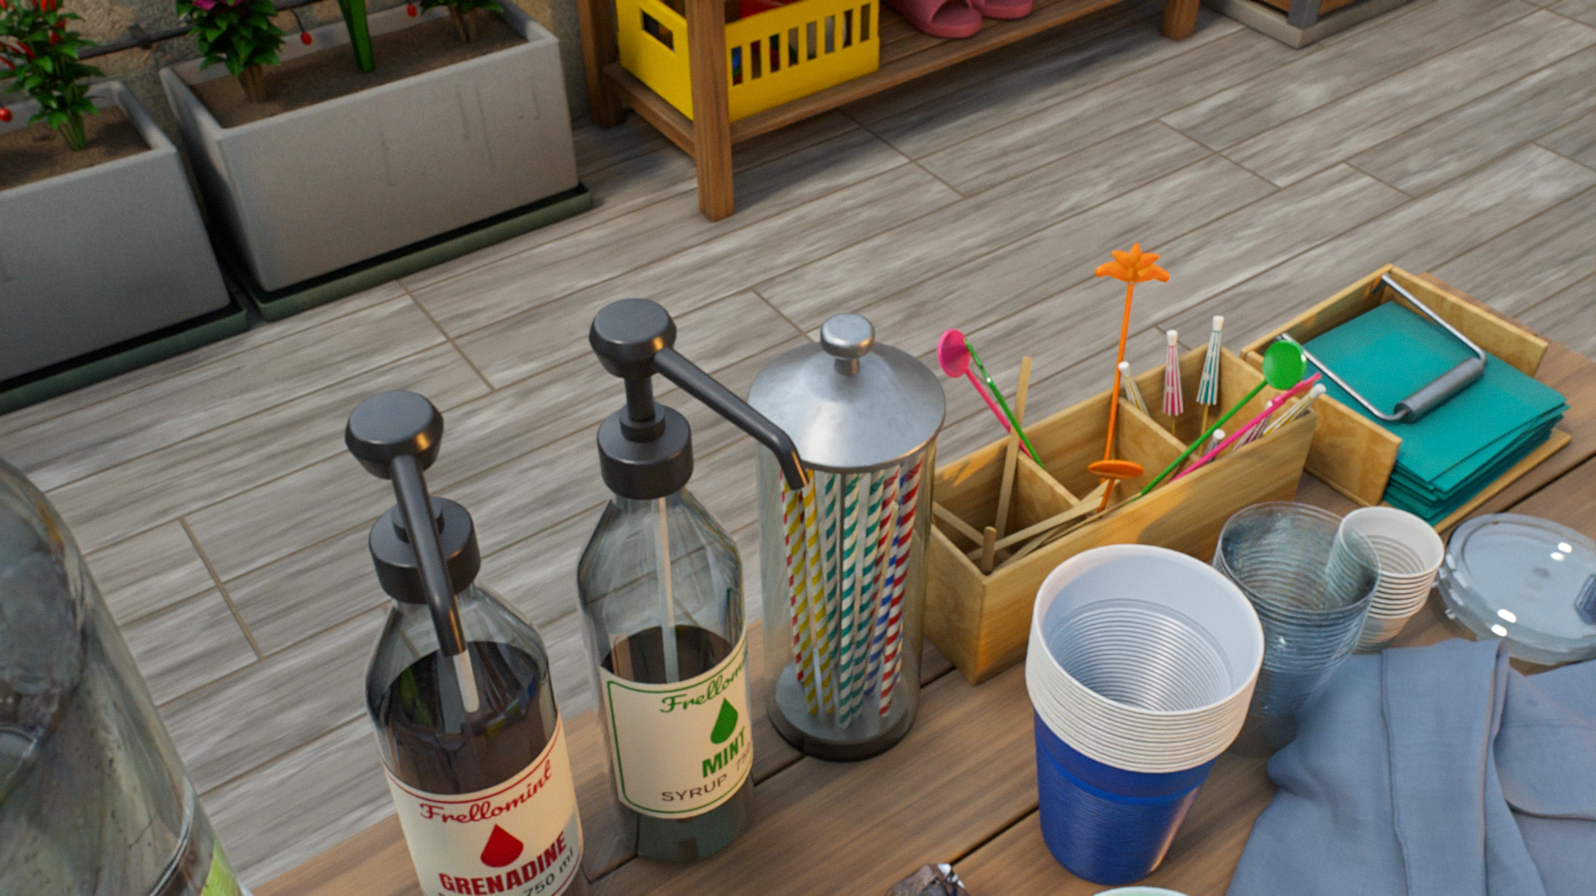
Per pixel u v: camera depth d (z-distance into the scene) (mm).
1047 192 2576
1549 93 2800
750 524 1974
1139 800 661
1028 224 2503
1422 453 902
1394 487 914
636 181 2611
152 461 2071
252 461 2070
